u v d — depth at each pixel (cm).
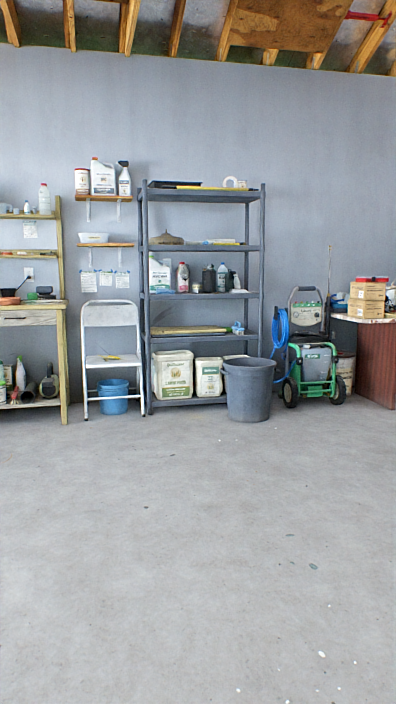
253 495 248.6
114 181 383.1
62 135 384.4
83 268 403.7
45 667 142.2
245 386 356.5
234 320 438.5
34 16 367.7
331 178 436.8
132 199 403.3
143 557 195.9
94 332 413.9
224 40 388.6
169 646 149.9
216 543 205.6
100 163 380.5
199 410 396.1
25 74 372.2
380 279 374.4
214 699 131.5
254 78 408.7
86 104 384.5
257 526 218.9
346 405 408.4
